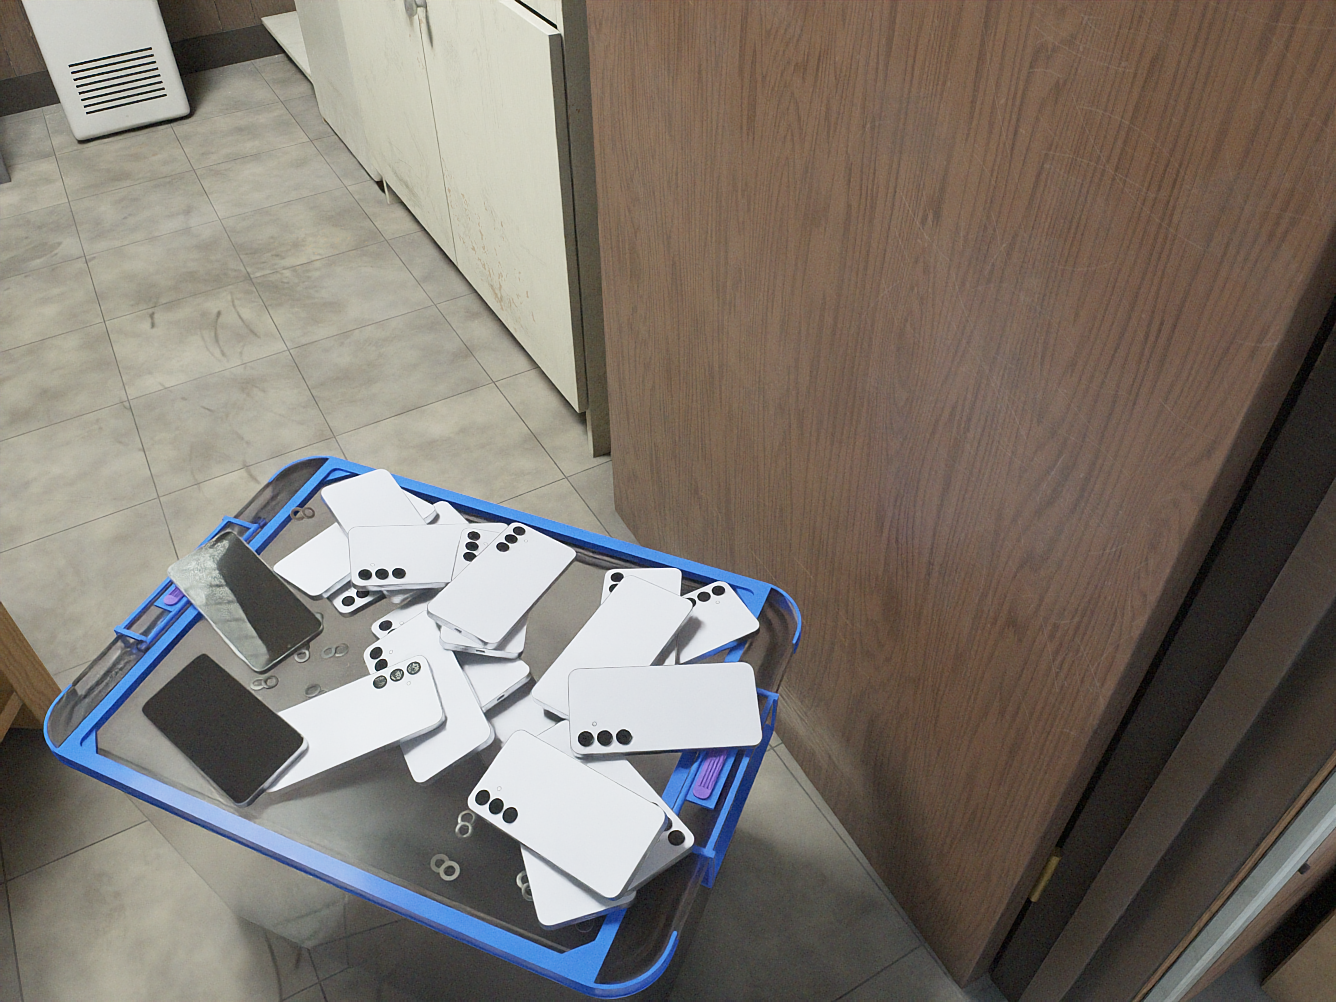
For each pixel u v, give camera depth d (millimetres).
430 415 1861
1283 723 659
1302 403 570
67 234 2356
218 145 2683
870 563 987
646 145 1114
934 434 826
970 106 666
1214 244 540
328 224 2367
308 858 824
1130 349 617
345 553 1057
